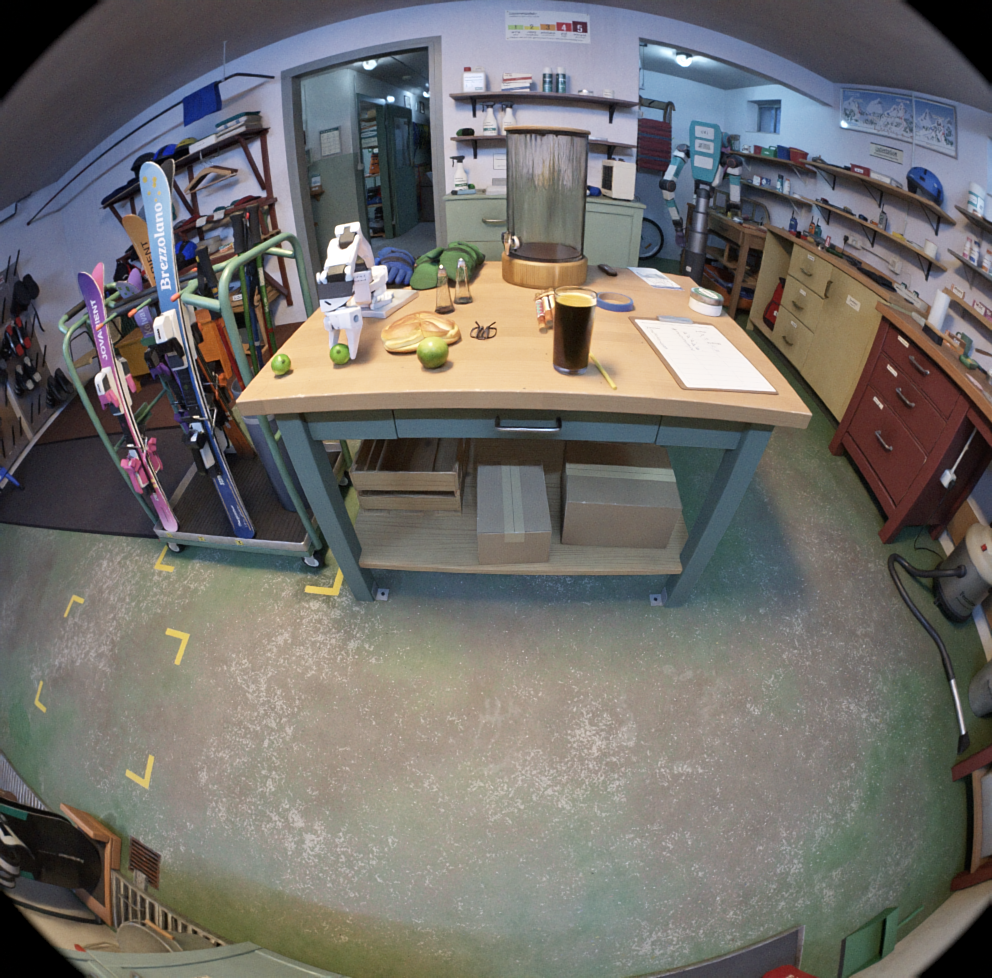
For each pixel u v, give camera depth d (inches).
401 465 55.45
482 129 75.52
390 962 19.76
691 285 45.42
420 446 57.71
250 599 49.24
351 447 70.39
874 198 51.99
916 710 32.07
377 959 19.83
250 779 32.82
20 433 72.44
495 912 25.07
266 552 49.14
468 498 51.43
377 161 176.52
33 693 30.39
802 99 60.18
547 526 41.67
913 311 44.91
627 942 21.37
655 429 31.19
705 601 49.11
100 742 30.15
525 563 44.88
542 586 51.61
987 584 31.31
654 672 43.10
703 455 68.52
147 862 22.44
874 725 32.94
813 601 47.45
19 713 26.34
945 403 36.65
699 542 39.71
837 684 38.38
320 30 48.18
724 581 50.99
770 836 27.15
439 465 55.53
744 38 42.07
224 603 48.47
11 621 37.81
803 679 39.88
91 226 73.19
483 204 77.21
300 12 35.20
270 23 35.37
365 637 46.55
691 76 93.50
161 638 43.44
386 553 45.77
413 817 32.30
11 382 64.50
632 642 45.91
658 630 46.78
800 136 71.09
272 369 28.78
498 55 59.64
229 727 36.75
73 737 28.79
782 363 96.32
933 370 38.34
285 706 39.67
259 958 13.97
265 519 51.60
